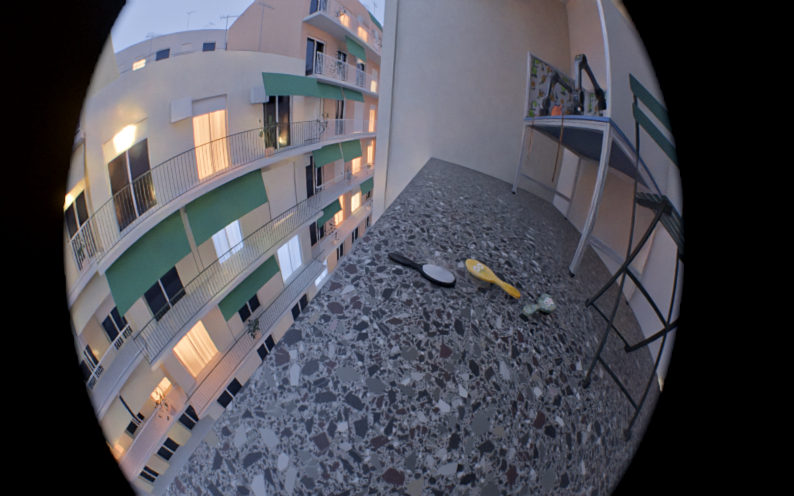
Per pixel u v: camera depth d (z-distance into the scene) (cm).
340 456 20.5
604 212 72.9
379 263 59.7
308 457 19.4
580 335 31.8
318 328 39.6
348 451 21.4
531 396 24.5
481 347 36.9
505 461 16.4
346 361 34.4
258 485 13.0
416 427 24.9
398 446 22.4
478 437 21.7
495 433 21.3
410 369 33.8
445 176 164.6
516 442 18.4
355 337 39.0
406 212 91.5
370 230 75.2
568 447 10.7
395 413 27.0
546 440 15.4
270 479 14.6
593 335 29.3
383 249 65.8
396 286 52.3
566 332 34.7
